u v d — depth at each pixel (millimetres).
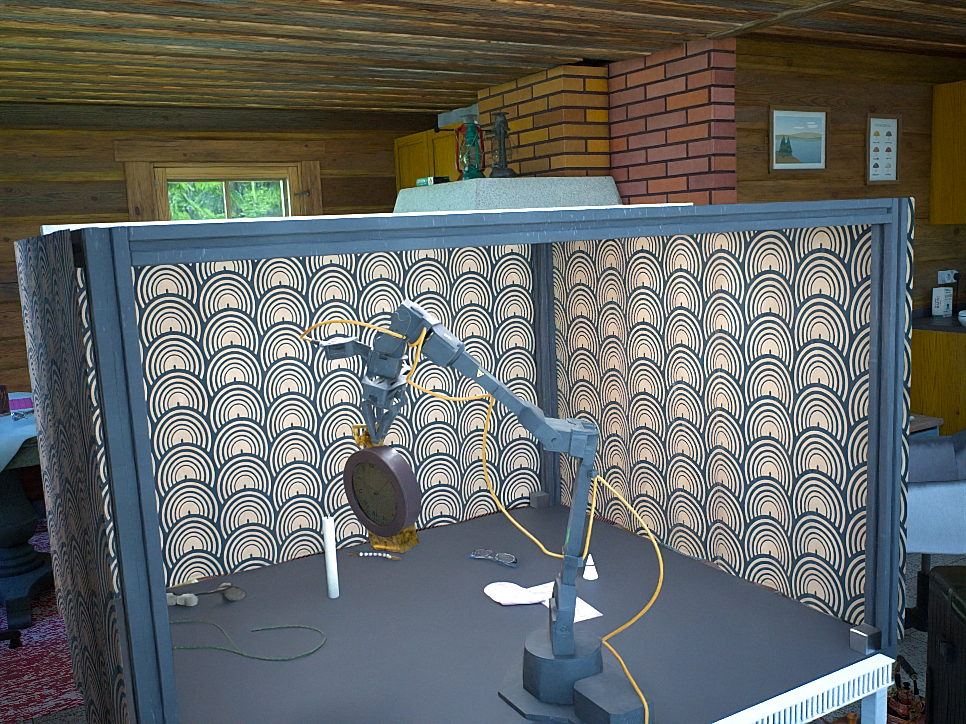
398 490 1411
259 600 1912
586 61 4523
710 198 3991
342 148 5724
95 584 1038
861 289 1579
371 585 1965
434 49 3862
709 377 1941
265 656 1653
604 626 1710
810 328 1683
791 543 1785
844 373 1629
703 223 1252
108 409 887
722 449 1917
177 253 904
